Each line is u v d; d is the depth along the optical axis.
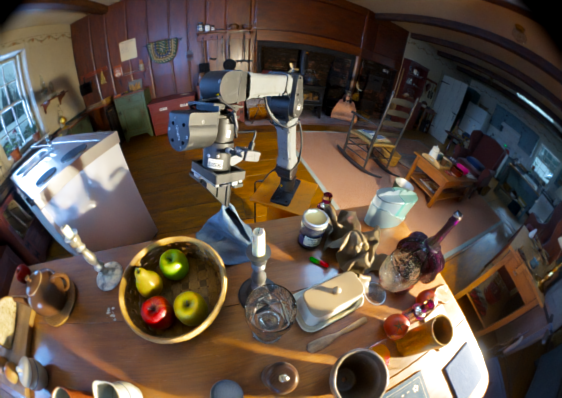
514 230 1.966
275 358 0.374
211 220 0.559
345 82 3.355
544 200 1.861
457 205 2.114
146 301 0.362
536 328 0.478
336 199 1.898
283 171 0.692
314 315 0.381
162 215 1.636
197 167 0.370
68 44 1.040
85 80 1.779
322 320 0.412
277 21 2.135
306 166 2.264
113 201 0.970
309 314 0.392
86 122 1.877
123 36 1.558
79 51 1.315
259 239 0.285
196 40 2.110
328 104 3.662
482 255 1.540
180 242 0.491
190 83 2.670
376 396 0.249
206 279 0.483
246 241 0.516
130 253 0.514
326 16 2.118
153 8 1.393
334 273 0.520
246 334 0.406
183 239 0.478
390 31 2.411
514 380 0.549
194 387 0.317
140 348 0.351
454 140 4.532
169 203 1.742
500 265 0.787
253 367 0.359
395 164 2.496
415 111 3.810
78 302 0.385
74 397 0.176
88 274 0.447
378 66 3.226
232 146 0.350
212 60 2.469
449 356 0.346
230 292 0.469
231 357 0.369
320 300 0.402
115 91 2.228
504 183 2.551
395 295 0.478
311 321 0.401
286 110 0.462
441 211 1.963
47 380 0.203
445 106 3.630
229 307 0.444
